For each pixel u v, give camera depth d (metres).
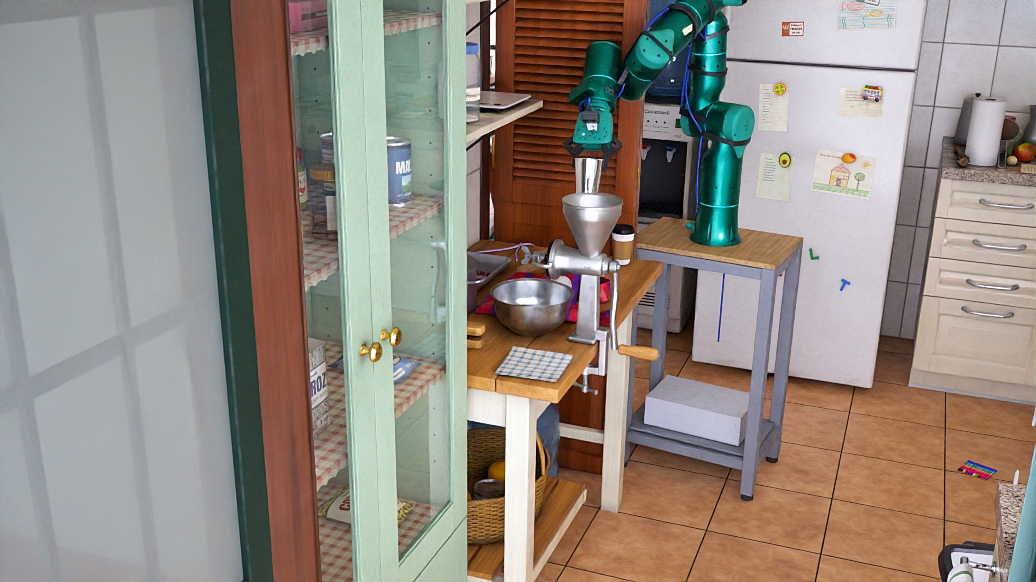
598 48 2.909
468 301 2.645
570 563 3.045
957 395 4.145
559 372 2.313
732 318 4.197
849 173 3.861
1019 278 3.883
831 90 3.793
